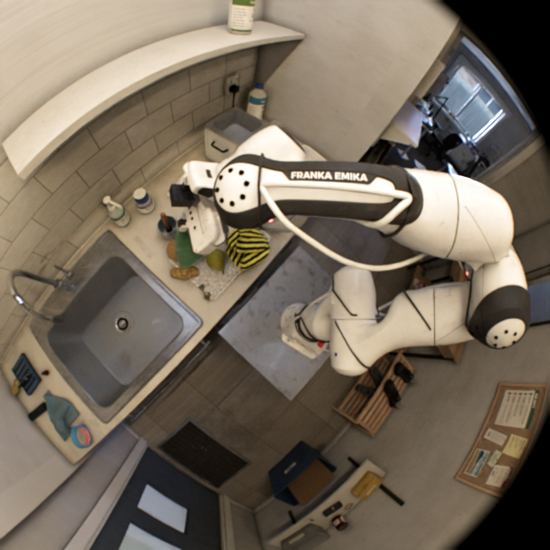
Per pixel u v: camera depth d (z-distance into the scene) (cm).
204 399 149.7
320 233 175.8
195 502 105.9
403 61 23.3
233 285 75.5
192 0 24.3
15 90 20.1
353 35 27.6
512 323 6.6
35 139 25.9
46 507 37.5
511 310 6.8
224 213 25.8
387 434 95.1
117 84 28.2
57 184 49.4
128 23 23.8
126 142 58.9
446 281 128.6
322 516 65.6
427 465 47.3
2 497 20.4
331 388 149.6
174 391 150.9
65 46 19.9
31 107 26.7
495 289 9.8
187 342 71.6
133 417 75.0
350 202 17.2
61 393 66.9
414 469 53.3
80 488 61.7
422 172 14.1
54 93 28.5
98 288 84.9
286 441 141.1
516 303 6.2
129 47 30.9
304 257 79.4
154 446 140.8
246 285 75.5
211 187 34.1
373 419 107.7
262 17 39.5
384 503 50.0
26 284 62.8
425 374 100.5
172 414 147.0
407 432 80.6
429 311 23.5
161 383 152.0
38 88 24.2
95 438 63.5
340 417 143.6
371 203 16.1
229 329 74.3
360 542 35.1
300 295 76.5
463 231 11.7
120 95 28.7
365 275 38.9
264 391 150.7
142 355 94.5
